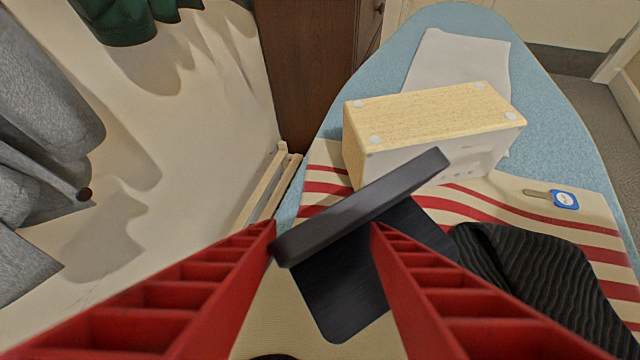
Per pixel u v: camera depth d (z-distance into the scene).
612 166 1.369
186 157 0.697
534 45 1.806
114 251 0.560
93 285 0.531
